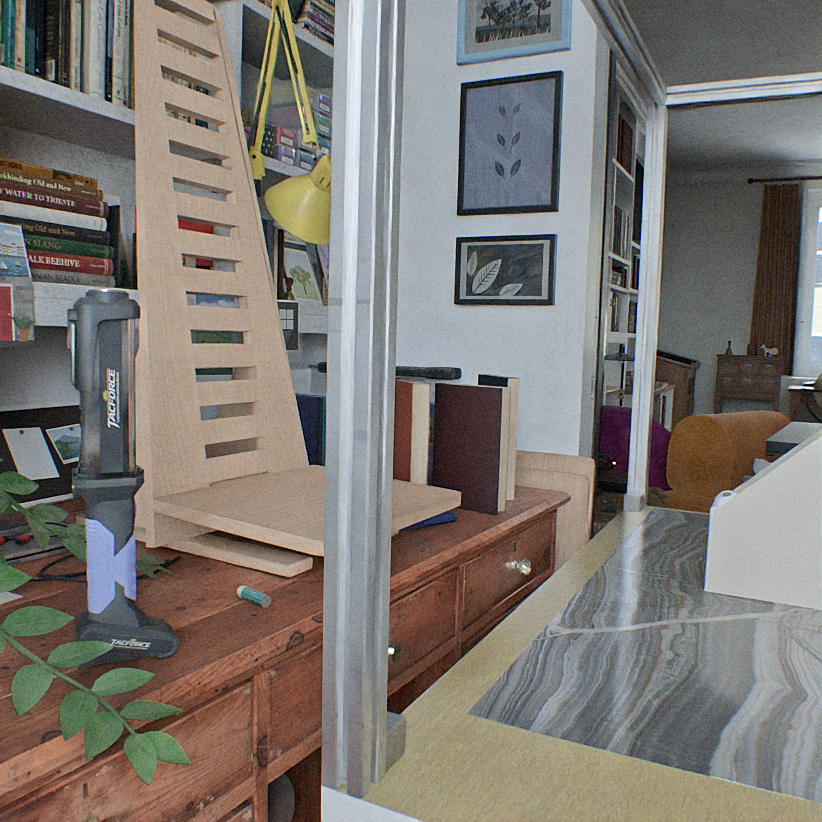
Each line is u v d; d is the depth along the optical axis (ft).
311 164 5.862
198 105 3.840
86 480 2.180
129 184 5.105
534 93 5.863
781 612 3.407
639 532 4.825
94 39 3.952
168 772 2.237
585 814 1.908
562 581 3.812
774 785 2.034
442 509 3.648
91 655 1.962
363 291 1.828
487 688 2.612
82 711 1.802
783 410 22.153
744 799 1.976
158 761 2.200
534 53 5.839
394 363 1.940
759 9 11.647
